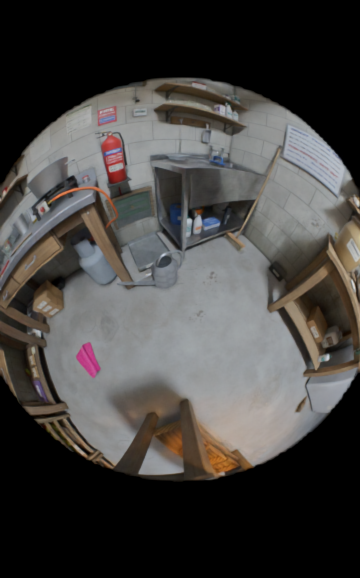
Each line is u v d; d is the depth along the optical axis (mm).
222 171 615
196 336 935
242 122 415
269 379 678
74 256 1098
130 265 1278
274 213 979
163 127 500
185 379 757
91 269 870
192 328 968
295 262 986
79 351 792
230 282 1184
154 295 1112
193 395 682
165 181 1037
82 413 422
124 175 688
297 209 698
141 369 788
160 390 703
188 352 870
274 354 798
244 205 1292
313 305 810
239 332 938
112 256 746
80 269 1258
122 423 476
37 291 752
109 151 448
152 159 762
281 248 1104
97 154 484
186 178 601
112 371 752
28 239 263
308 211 592
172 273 1001
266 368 742
